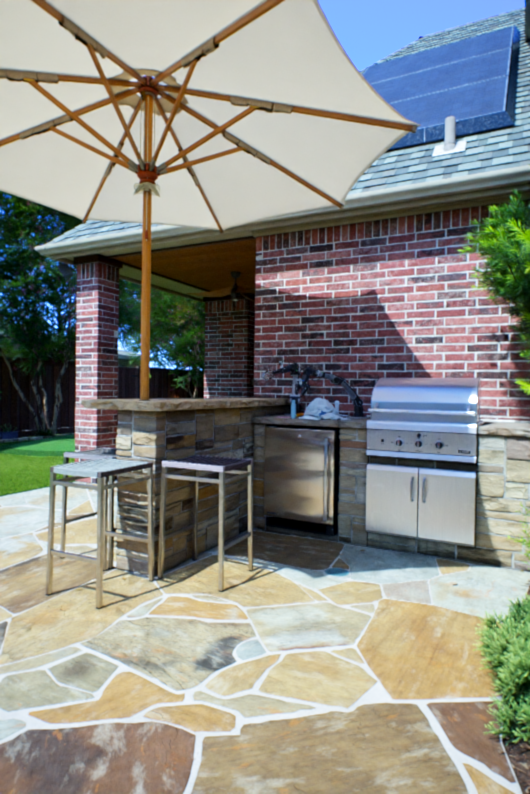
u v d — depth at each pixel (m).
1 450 9.111
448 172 4.172
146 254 3.318
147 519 3.191
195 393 16.312
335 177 3.828
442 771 1.582
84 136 3.689
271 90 2.982
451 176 4.107
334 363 4.819
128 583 3.065
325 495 3.908
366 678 2.089
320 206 4.328
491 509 3.471
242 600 2.843
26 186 4.083
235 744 1.689
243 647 2.324
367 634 2.467
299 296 4.975
